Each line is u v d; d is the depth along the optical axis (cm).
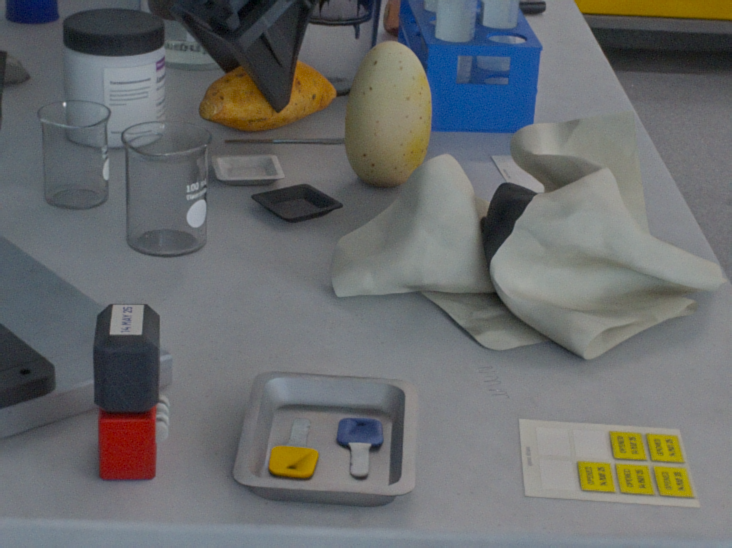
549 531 70.6
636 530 71.0
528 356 86.0
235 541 69.9
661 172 113.1
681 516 72.3
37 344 80.6
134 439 71.5
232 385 81.3
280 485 70.4
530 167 96.7
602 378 84.1
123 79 109.6
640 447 77.5
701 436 79.0
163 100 113.3
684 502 73.3
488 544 70.3
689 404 82.0
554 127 98.8
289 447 75.0
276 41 111.3
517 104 118.2
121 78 109.5
